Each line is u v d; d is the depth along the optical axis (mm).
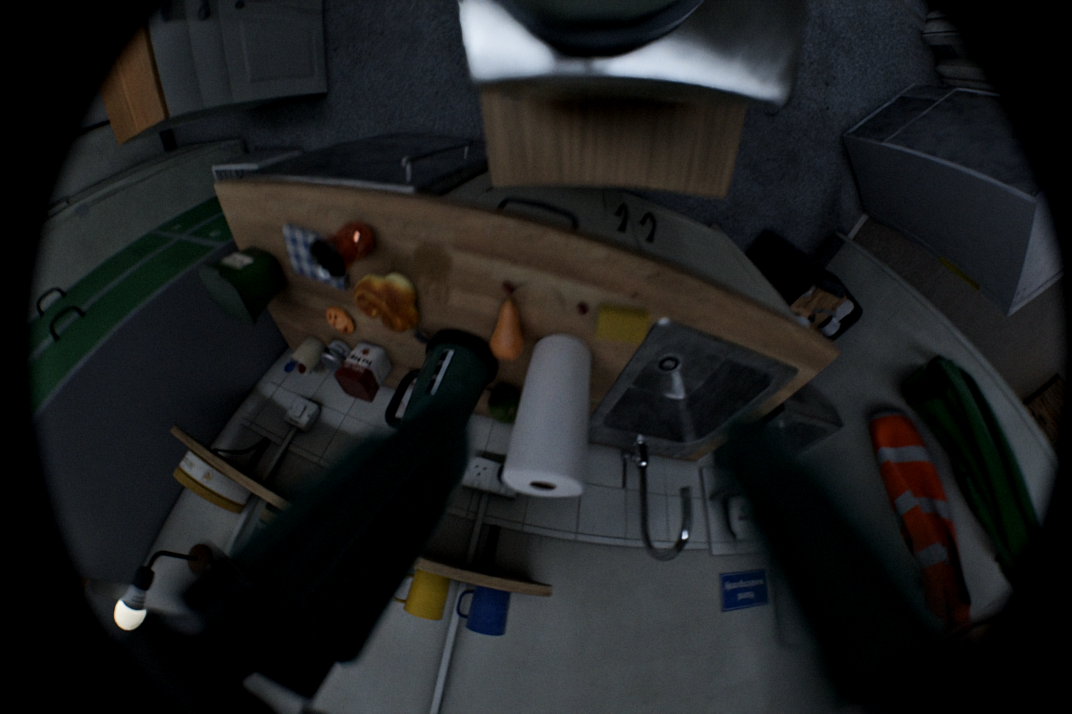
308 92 703
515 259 436
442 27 644
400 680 333
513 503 676
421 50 708
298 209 389
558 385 454
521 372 647
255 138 905
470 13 115
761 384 586
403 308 501
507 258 437
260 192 358
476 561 562
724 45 109
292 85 616
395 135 809
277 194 364
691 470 861
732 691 382
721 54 114
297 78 620
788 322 437
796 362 491
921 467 400
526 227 393
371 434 59
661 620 527
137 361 262
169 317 332
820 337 455
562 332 538
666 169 364
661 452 852
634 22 99
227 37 280
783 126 717
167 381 344
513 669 406
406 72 772
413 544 53
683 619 531
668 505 758
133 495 229
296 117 862
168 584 225
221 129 816
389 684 319
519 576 560
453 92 843
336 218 403
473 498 659
